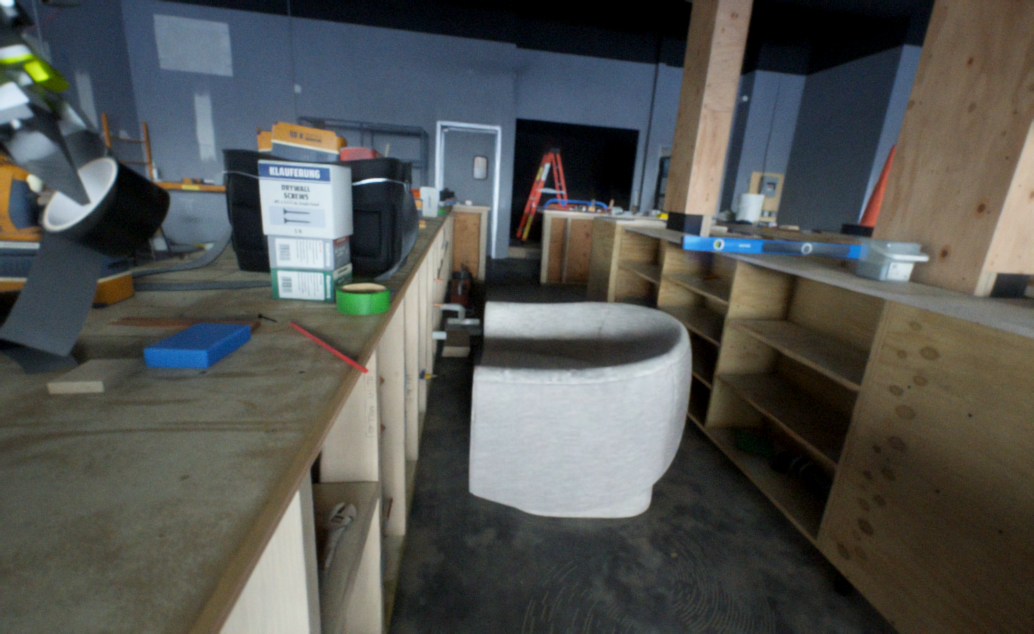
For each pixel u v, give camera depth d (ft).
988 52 4.092
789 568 4.764
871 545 4.025
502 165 23.067
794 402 5.764
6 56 0.941
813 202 22.769
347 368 1.744
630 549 4.869
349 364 1.783
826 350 5.201
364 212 3.157
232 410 1.380
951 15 4.416
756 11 23.246
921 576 3.588
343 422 2.845
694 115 9.312
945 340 3.464
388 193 3.212
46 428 1.224
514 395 4.254
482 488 4.562
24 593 0.758
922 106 4.670
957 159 4.322
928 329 3.593
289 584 1.564
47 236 1.056
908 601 3.684
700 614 4.159
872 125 19.595
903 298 3.803
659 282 8.531
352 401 2.816
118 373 1.499
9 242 2.103
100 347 1.777
